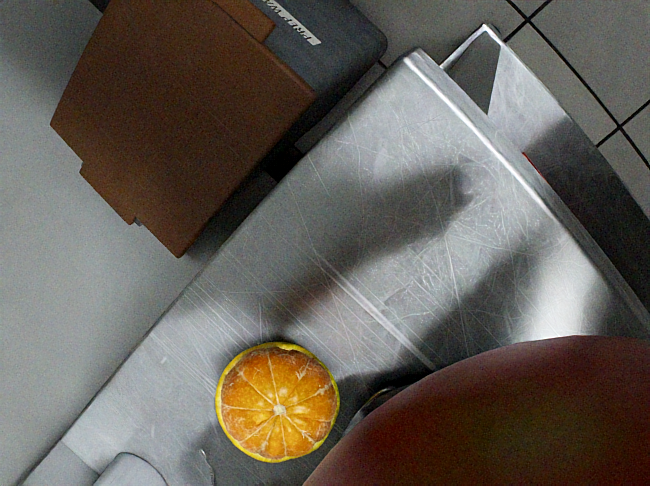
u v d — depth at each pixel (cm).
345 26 90.2
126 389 42.7
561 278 25.8
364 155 26.3
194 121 63.8
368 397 33.7
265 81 58.5
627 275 90.3
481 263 26.9
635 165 102.7
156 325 37.3
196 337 36.4
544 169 87.4
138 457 47.9
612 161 104.2
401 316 30.0
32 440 53.2
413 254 28.0
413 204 26.7
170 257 85.9
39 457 52.5
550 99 81.6
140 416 44.1
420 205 26.6
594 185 85.4
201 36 58.2
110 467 46.7
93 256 75.4
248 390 29.2
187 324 36.0
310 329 32.6
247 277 32.3
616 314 25.6
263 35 56.1
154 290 79.8
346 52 80.1
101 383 64.5
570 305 26.3
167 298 80.6
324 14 86.4
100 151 70.9
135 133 67.5
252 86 59.2
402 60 23.5
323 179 27.6
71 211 77.0
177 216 71.5
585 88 99.4
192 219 70.8
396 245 28.0
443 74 26.0
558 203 26.4
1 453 49.4
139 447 47.0
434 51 106.9
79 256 73.6
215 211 69.1
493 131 25.6
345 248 29.1
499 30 99.9
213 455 43.0
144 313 76.0
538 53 99.7
